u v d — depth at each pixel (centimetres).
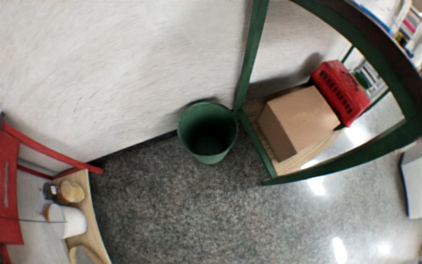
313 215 67.0
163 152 91.2
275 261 54.9
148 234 65.4
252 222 69.7
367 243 39.7
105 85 41.6
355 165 18.9
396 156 72.5
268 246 61.0
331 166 26.4
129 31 30.8
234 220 71.0
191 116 74.8
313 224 63.9
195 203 76.3
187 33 39.6
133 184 80.5
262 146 71.8
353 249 42.9
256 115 80.1
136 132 75.5
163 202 76.1
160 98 61.0
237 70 64.5
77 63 28.7
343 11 10.7
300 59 73.2
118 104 52.3
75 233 36.9
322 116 56.6
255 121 78.4
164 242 63.6
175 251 61.0
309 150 69.2
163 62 45.8
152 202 75.7
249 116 79.9
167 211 73.5
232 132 73.7
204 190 80.0
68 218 36.7
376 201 57.9
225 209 74.4
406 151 61.2
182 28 37.4
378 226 43.6
